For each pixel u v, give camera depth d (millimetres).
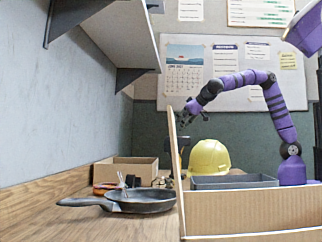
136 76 1669
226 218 410
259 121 2433
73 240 492
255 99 2473
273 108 1525
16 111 595
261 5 2730
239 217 412
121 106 1871
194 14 2633
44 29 736
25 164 622
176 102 2389
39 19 705
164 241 523
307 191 434
